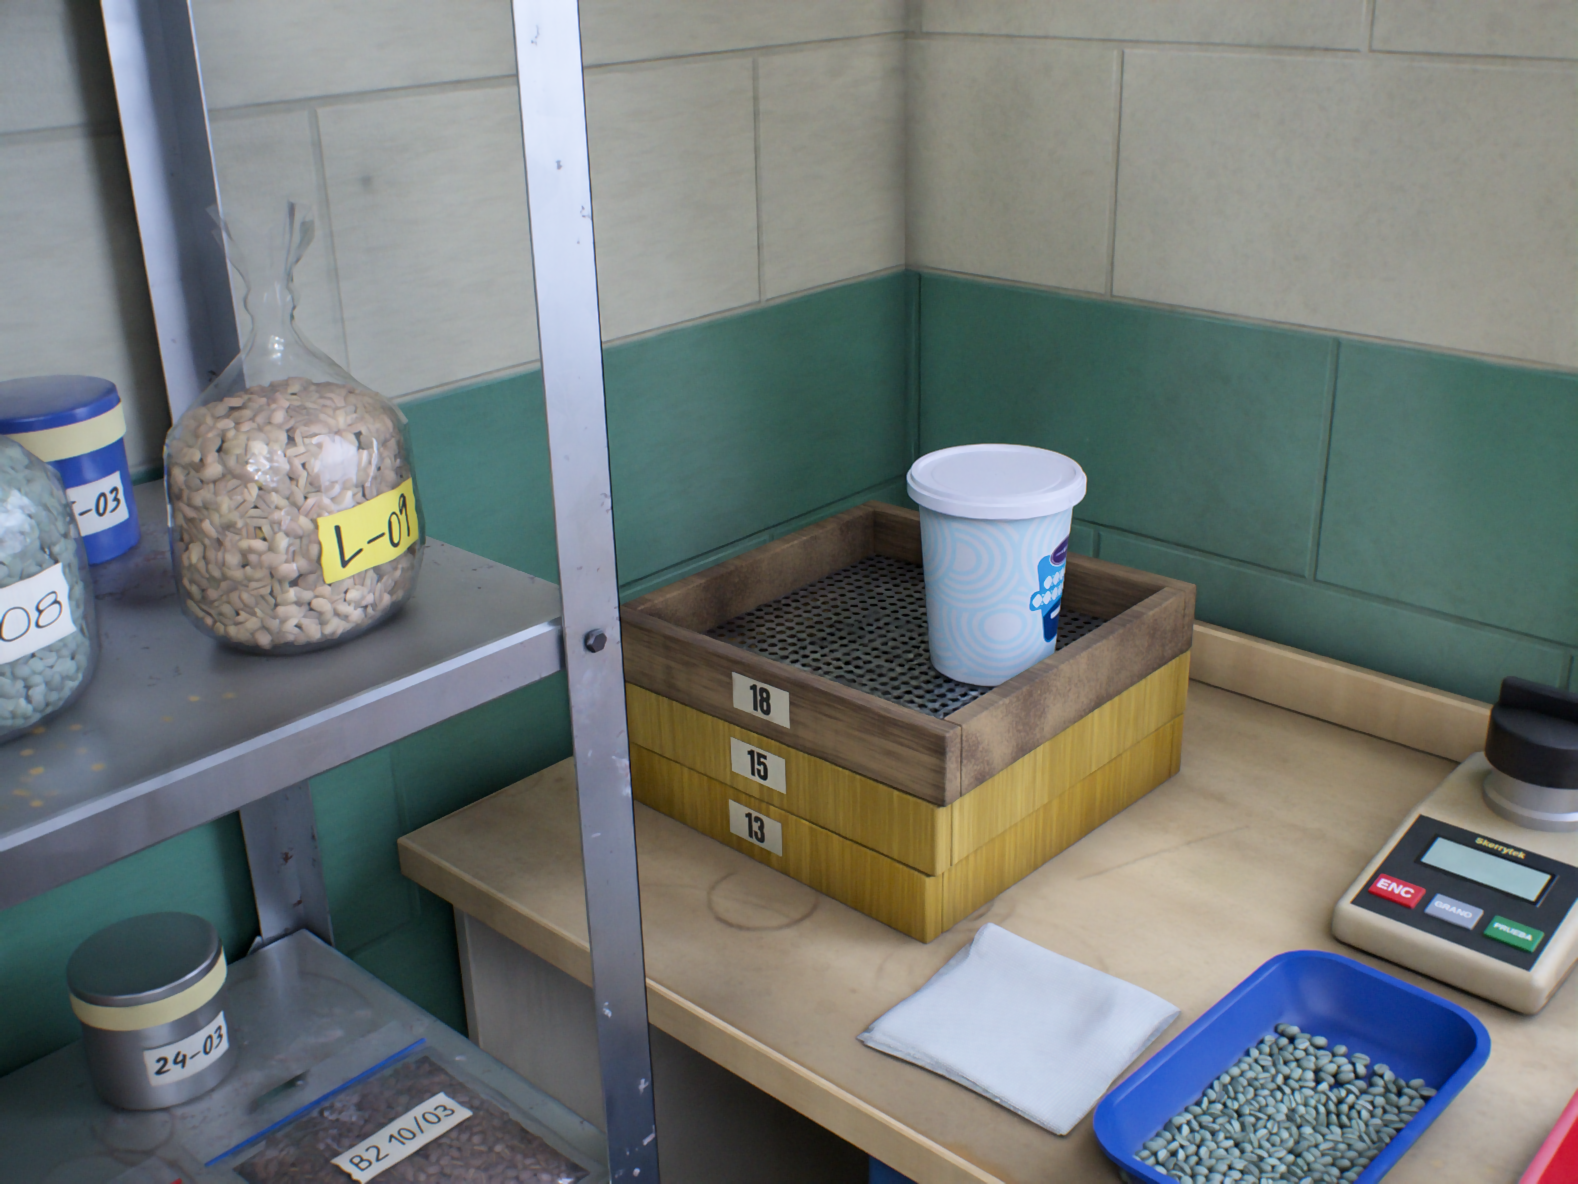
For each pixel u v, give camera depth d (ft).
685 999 3.267
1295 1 3.870
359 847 3.933
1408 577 4.114
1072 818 3.729
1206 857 3.703
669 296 4.236
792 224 4.508
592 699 2.624
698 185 4.215
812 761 3.499
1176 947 3.390
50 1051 3.458
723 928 3.493
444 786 4.083
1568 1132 2.688
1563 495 3.791
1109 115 4.295
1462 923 3.233
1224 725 4.287
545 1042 4.341
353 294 3.550
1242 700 4.417
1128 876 3.639
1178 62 4.119
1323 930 3.432
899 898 3.431
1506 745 3.440
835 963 3.368
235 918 3.721
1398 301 3.920
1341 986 3.129
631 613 3.811
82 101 3.027
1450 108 3.704
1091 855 3.723
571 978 4.354
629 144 4.014
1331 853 3.705
